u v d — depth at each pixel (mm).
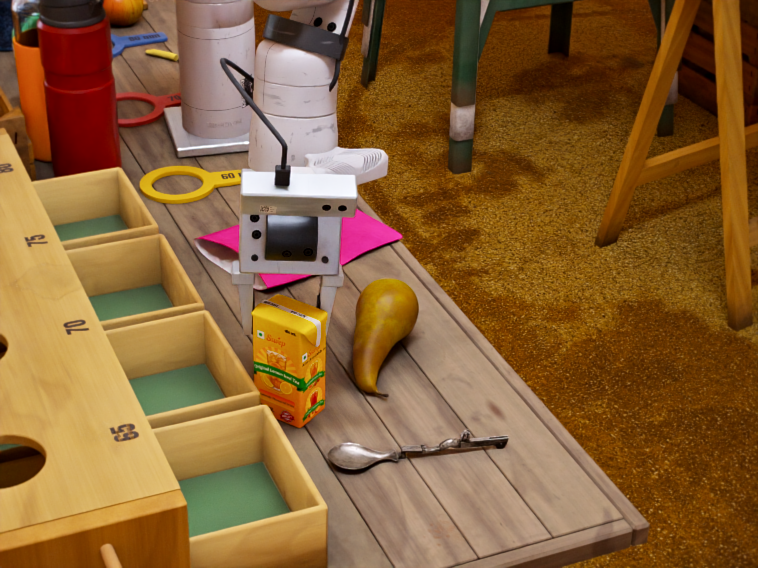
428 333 1458
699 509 2416
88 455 1091
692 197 3360
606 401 2671
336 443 1303
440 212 3279
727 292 2869
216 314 1482
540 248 3147
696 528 2375
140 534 1043
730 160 2769
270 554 1133
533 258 3110
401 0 4420
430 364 1412
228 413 1234
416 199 3330
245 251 1258
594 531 1208
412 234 3191
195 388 1356
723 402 2675
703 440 2576
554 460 1288
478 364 1413
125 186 1593
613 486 1258
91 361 1197
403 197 3337
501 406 1355
